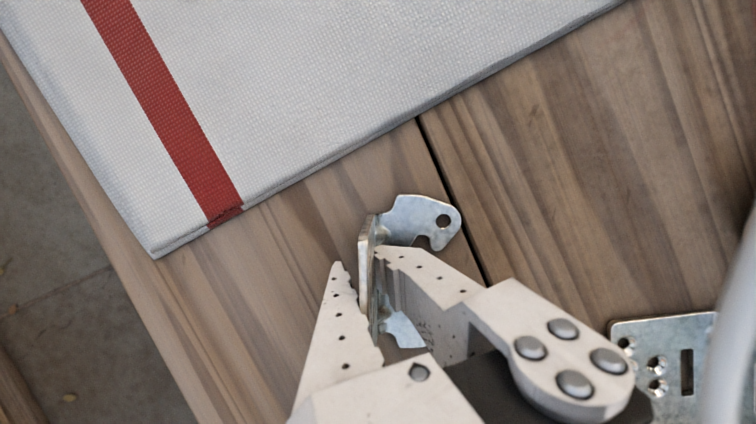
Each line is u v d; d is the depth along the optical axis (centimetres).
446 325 10.0
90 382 115.2
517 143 14.8
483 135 14.8
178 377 16.8
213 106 14.5
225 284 16.1
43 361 114.9
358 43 13.9
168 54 14.3
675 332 15.2
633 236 15.1
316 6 13.8
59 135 15.5
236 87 14.3
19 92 15.3
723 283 15.2
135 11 14.1
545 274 15.5
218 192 15.0
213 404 16.9
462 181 15.1
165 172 14.9
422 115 14.8
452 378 7.7
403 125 14.9
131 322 111.9
